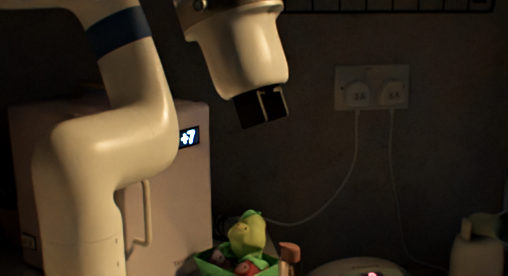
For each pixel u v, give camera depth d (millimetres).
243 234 863
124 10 658
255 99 444
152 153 632
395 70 1164
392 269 1009
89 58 1087
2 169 1110
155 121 645
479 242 973
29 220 927
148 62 662
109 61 674
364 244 1251
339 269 1026
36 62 1075
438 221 1263
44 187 567
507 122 1234
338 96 1160
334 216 1226
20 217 941
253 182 1185
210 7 431
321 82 1158
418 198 1244
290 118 1166
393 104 1154
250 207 1196
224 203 1187
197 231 917
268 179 1188
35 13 1055
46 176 562
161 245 858
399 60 1170
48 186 564
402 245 1235
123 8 659
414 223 1256
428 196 1246
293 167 1190
